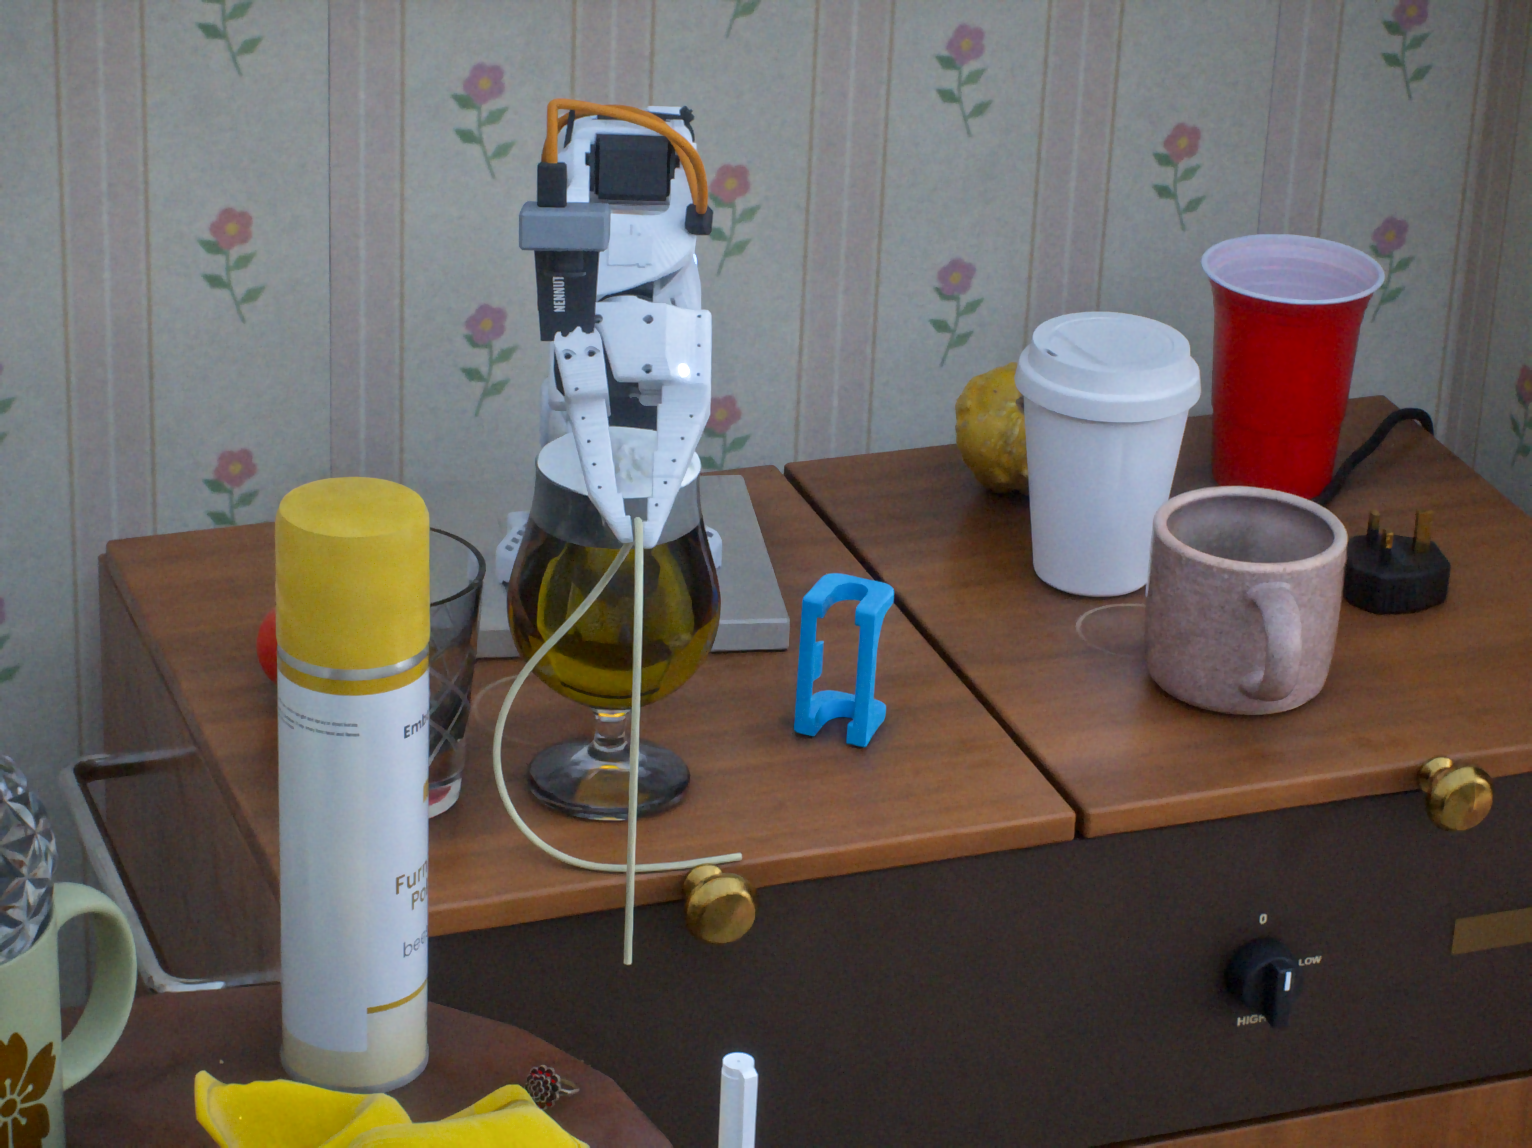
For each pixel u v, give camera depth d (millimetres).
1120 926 1944
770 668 2015
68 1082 1574
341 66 2121
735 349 2272
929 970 1916
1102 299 2341
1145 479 2065
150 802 2077
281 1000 1637
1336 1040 2022
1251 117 2325
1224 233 2351
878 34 2221
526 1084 1628
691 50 2186
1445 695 2022
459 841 1853
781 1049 1905
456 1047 1664
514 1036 1673
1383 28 2330
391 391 2210
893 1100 1941
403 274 2183
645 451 1837
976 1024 1939
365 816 1576
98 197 2105
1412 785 1965
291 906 1604
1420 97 2358
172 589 2062
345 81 2125
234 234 2140
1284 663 1935
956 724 1972
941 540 2152
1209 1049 1996
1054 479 2071
